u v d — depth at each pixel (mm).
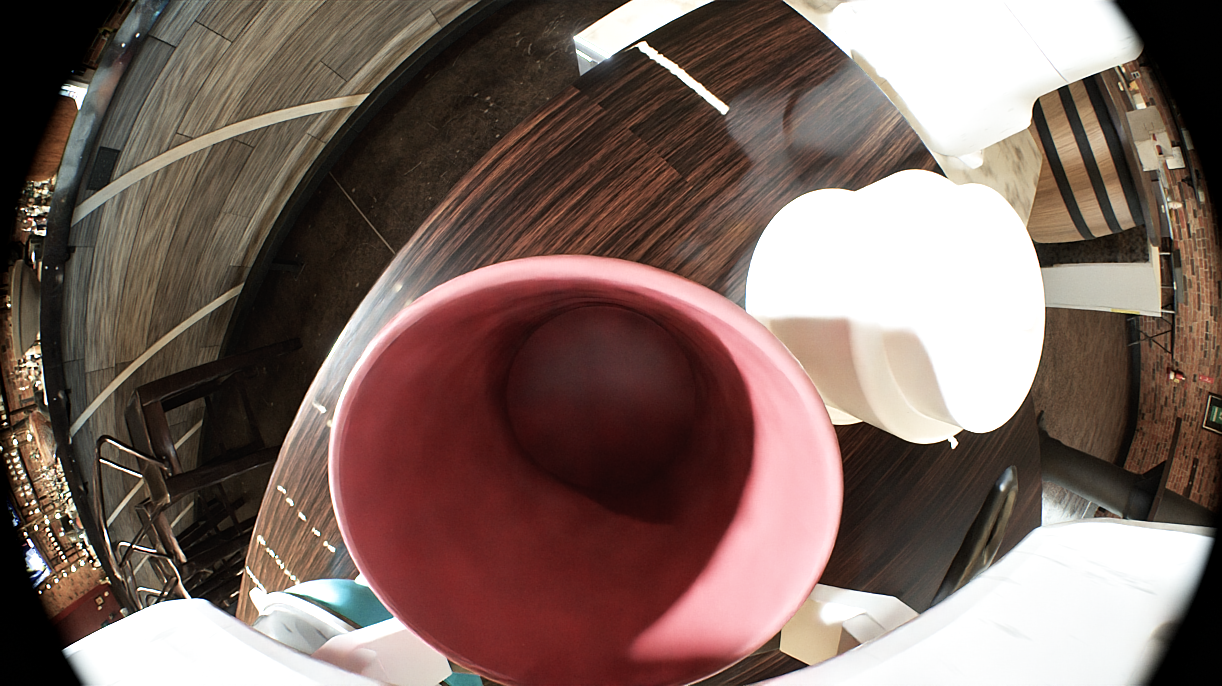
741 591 59
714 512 88
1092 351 1024
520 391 135
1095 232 335
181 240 488
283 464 147
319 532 153
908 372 71
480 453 105
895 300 69
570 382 134
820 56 113
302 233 978
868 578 157
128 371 423
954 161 171
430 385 67
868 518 149
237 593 1353
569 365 133
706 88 119
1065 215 418
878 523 150
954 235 53
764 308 131
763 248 128
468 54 882
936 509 150
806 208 125
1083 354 1030
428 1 610
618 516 119
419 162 952
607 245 130
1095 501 528
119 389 389
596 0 844
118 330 333
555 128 122
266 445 1118
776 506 61
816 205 125
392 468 59
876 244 74
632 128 122
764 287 130
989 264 54
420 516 66
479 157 955
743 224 128
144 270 379
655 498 122
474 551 76
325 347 1048
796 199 124
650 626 66
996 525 103
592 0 844
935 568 159
